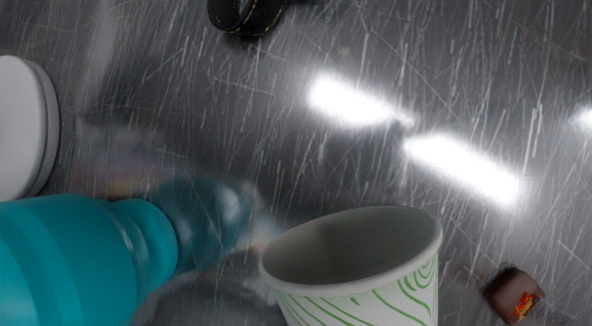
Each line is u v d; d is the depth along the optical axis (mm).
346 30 162
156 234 171
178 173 186
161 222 179
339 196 167
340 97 165
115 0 192
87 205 129
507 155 148
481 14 147
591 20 133
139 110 190
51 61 207
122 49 192
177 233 188
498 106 148
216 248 183
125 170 194
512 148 147
